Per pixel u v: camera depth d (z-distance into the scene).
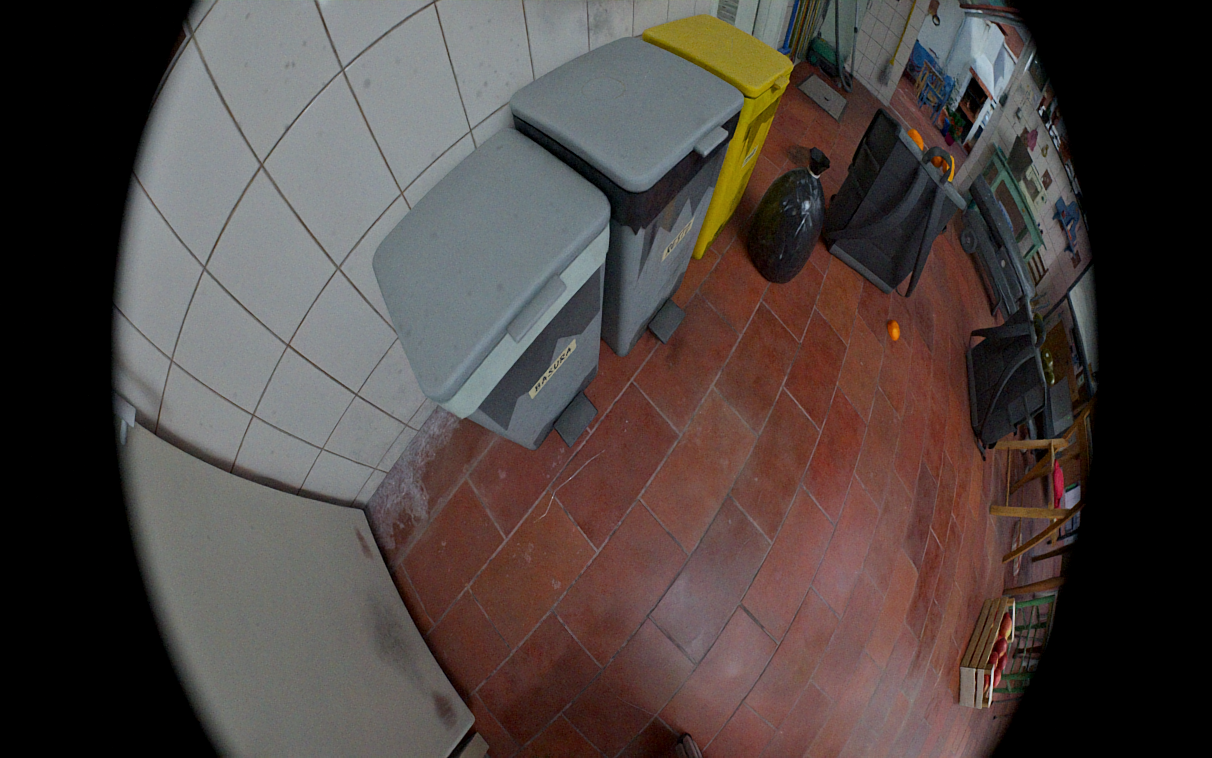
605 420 0.738
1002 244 0.647
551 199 0.365
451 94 0.359
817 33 1.487
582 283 0.411
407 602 0.570
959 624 0.351
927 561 0.506
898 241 0.671
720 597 0.585
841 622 0.514
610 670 0.537
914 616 0.451
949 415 0.669
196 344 0.122
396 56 0.253
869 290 0.867
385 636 0.404
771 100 0.528
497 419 0.433
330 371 0.406
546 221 0.352
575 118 0.367
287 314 0.283
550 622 0.578
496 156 0.406
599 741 0.468
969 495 0.534
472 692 0.502
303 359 0.340
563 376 0.570
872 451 0.669
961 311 0.848
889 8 1.016
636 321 0.664
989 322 0.826
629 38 0.485
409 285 0.329
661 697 0.507
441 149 0.404
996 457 0.542
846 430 0.699
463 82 0.363
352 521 0.533
